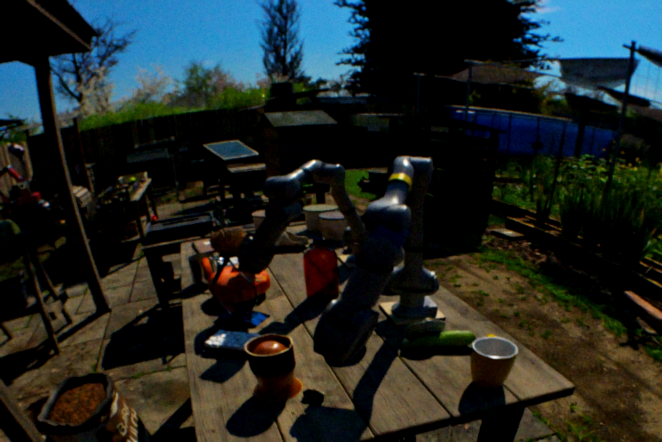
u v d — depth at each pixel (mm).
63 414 1255
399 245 723
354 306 768
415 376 961
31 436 1279
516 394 908
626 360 2417
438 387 919
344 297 771
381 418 837
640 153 8741
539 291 3164
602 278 3510
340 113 9150
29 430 1275
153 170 5733
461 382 936
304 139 2735
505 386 933
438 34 12012
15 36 963
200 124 8120
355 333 782
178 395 2041
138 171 5629
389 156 5156
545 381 949
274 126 2545
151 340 2472
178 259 3683
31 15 903
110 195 3265
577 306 2988
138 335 2525
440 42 12909
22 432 1238
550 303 3006
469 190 4388
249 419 823
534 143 7528
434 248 3894
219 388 900
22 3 634
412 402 878
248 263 1122
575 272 3529
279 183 927
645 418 1993
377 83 14700
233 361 984
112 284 3251
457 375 957
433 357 1012
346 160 9274
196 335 1081
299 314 1176
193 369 956
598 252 3843
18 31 946
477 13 12623
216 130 8389
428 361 998
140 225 3609
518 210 4926
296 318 1156
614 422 1968
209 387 902
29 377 2146
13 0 598
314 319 1152
